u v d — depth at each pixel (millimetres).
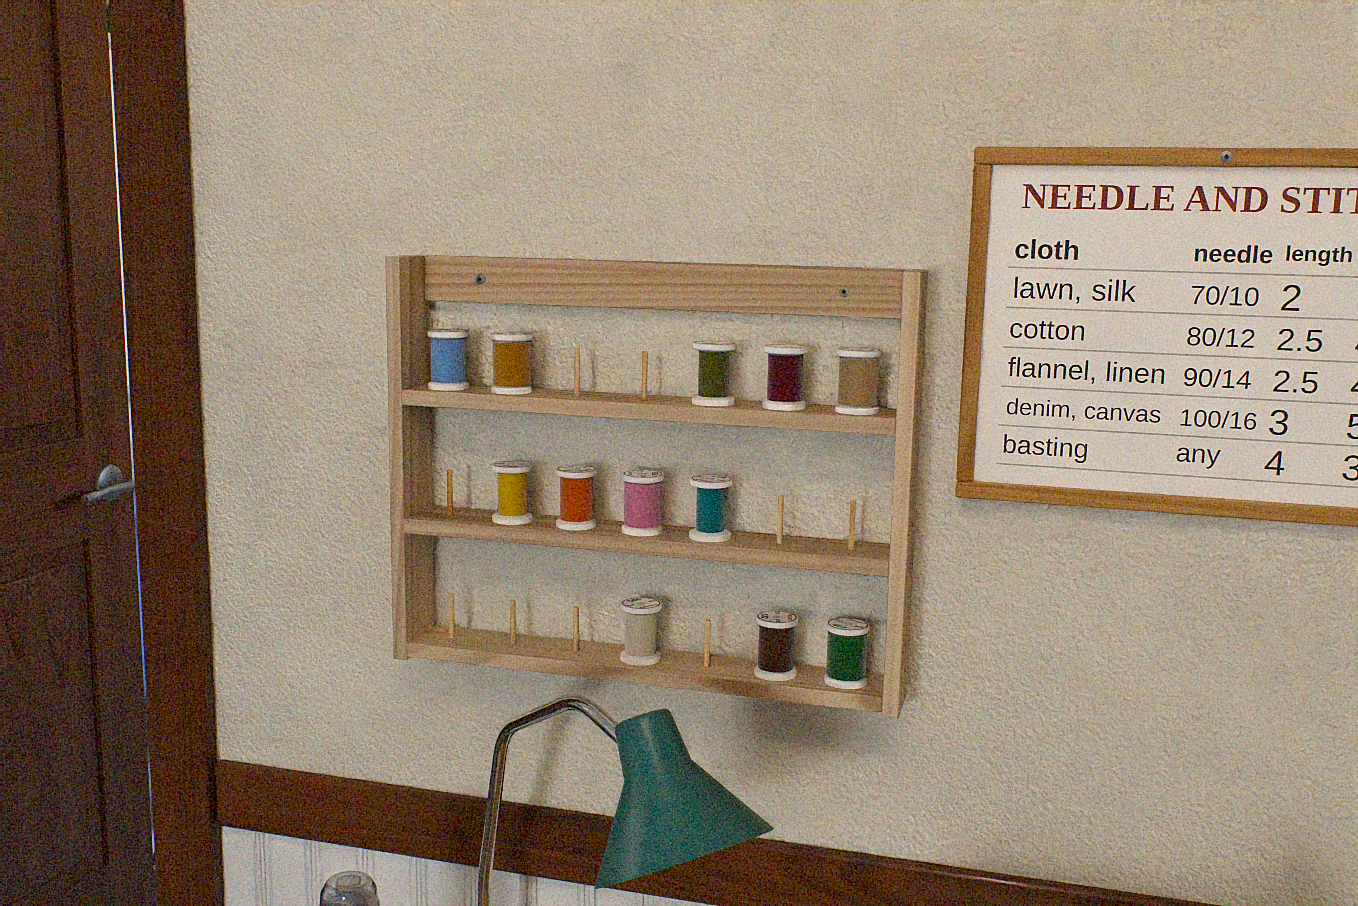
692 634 1031
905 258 940
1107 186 889
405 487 1024
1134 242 890
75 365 2262
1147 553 928
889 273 933
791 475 989
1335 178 851
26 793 2221
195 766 1160
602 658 1014
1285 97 858
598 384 1019
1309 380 875
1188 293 886
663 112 970
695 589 1025
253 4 1045
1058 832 978
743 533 997
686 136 969
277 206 1069
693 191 974
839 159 941
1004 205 909
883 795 1010
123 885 2460
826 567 939
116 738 2414
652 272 980
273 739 1154
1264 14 853
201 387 1116
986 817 991
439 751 1111
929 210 930
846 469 977
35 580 2206
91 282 2273
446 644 1040
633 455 1020
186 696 1150
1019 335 920
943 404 950
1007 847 990
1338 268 859
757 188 961
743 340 982
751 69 948
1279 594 908
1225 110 868
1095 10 880
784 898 1034
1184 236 881
